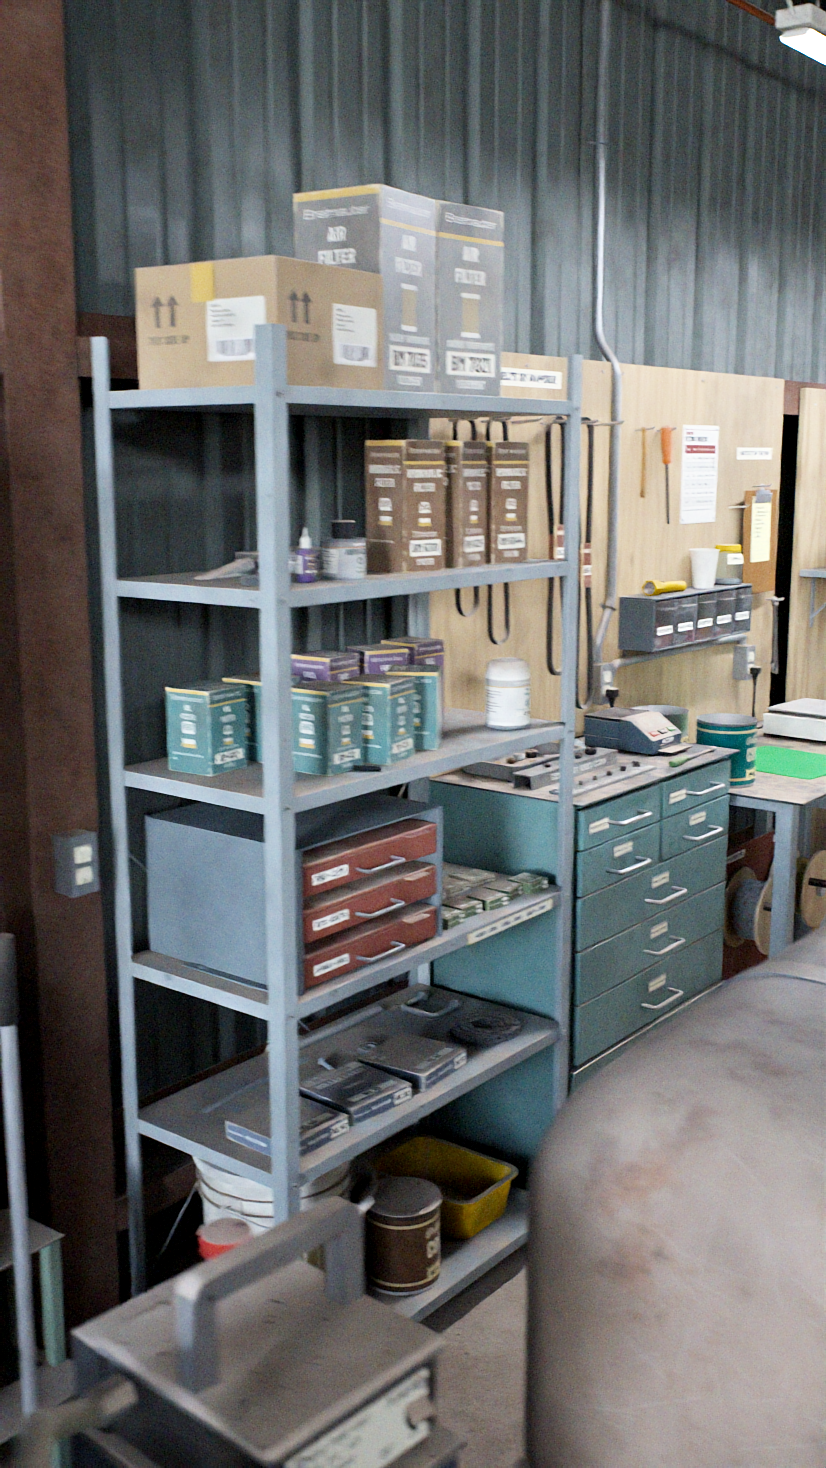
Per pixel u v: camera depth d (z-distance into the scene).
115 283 2.732
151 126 2.756
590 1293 1.144
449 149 3.464
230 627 3.078
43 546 2.431
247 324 2.305
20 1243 2.108
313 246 2.620
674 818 3.445
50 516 2.435
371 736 2.621
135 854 2.945
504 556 2.878
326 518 3.276
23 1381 2.152
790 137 4.900
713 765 3.577
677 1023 1.290
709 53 4.404
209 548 3.034
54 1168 2.612
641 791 3.301
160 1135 2.672
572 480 2.912
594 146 4.006
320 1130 2.587
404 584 2.533
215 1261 1.016
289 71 3.064
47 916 2.531
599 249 3.705
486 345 2.834
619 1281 1.123
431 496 2.664
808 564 4.862
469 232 2.756
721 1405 1.081
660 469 3.997
